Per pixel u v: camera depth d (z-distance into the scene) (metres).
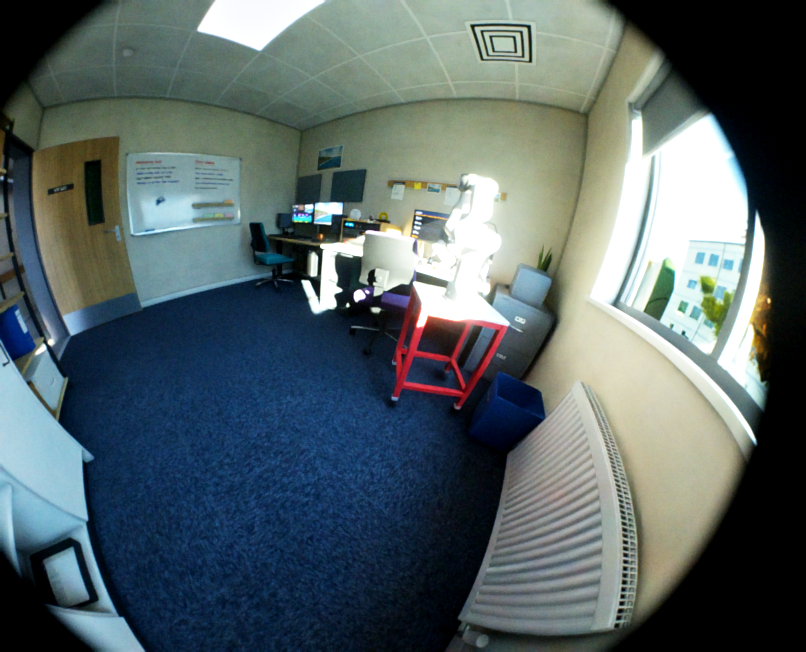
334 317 2.132
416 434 0.991
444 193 1.670
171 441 0.702
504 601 0.153
